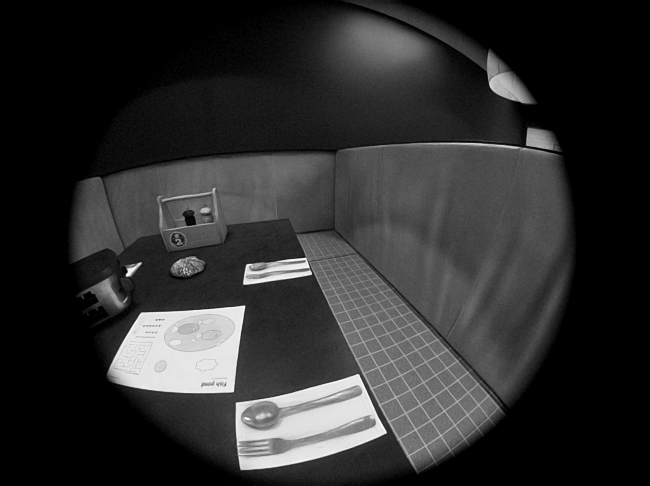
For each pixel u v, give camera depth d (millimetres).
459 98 1584
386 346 620
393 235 847
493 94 1679
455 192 508
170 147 1078
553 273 254
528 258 316
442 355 556
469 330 494
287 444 167
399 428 360
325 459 156
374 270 1082
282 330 361
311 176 1410
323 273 1062
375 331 686
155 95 872
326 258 1219
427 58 1298
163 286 465
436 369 511
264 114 1203
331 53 1117
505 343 366
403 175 724
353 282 980
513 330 347
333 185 1497
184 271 503
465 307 507
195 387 231
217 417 195
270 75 1087
